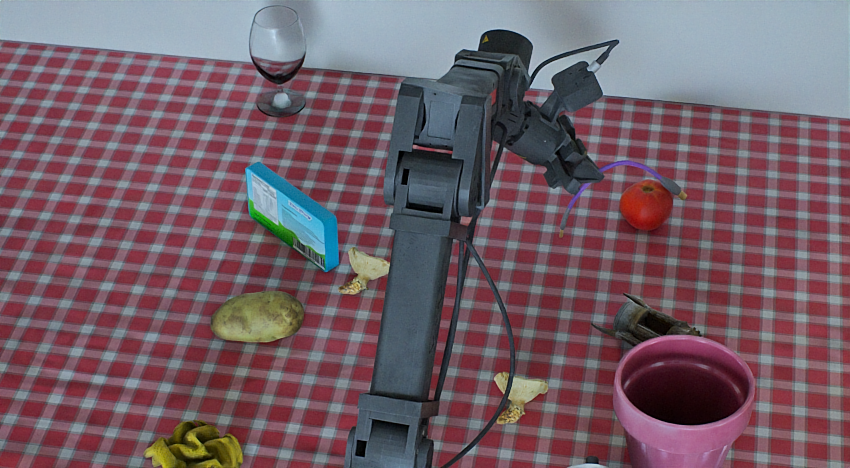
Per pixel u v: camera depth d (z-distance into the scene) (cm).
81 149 235.2
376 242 220.4
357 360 204.4
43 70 249.3
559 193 227.7
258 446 194.1
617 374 184.1
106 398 199.7
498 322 209.2
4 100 243.8
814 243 220.0
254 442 194.5
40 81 247.2
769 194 227.5
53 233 221.9
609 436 195.1
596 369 203.1
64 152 234.7
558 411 198.0
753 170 231.3
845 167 231.7
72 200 226.9
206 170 231.6
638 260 217.7
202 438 192.9
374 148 235.1
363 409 174.9
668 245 219.8
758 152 234.3
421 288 175.1
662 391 191.6
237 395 200.1
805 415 197.4
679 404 192.5
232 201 226.7
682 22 235.0
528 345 206.2
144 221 223.7
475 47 242.8
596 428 196.0
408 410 174.1
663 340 188.4
